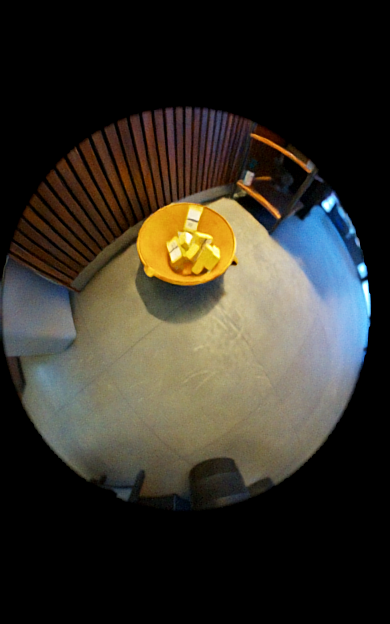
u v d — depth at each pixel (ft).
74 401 1.506
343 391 1.294
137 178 1.067
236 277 1.939
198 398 1.616
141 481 0.947
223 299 1.874
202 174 1.555
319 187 1.001
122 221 1.531
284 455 1.172
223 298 1.876
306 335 1.753
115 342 1.755
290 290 1.915
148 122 0.384
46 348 1.155
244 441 1.414
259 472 1.123
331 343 1.686
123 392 1.614
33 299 0.878
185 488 1.113
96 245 1.511
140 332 1.787
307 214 2.245
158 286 1.908
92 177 0.691
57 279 1.289
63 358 1.665
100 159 0.547
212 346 1.755
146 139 0.605
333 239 2.459
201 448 1.418
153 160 0.934
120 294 1.889
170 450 1.408
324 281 1.991
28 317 0.726
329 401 1.348
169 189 1.535
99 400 1.560
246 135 0.770
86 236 1.249
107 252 1.818
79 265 1.502
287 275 1.971
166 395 1.624
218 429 1.498
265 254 2.039
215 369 1.695
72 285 1.652
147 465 1.294
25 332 0.627
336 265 2.153
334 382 1.456
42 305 1.061
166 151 0.907
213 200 2.296
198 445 1.435
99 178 0.740
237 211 2.243
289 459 1.085
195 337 1.778
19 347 0.562
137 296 1.882
